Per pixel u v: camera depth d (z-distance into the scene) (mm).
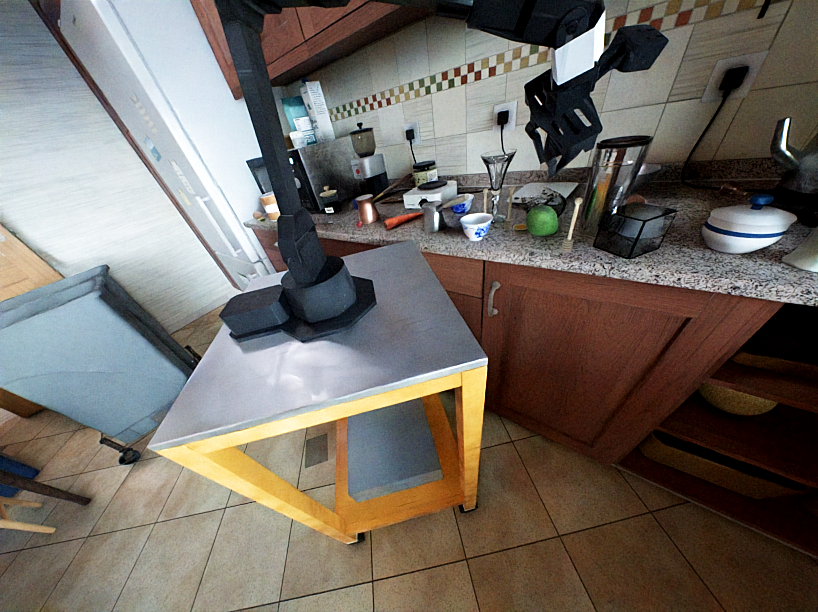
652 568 720
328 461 1152
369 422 927
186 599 854
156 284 2175
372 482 766
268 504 504
